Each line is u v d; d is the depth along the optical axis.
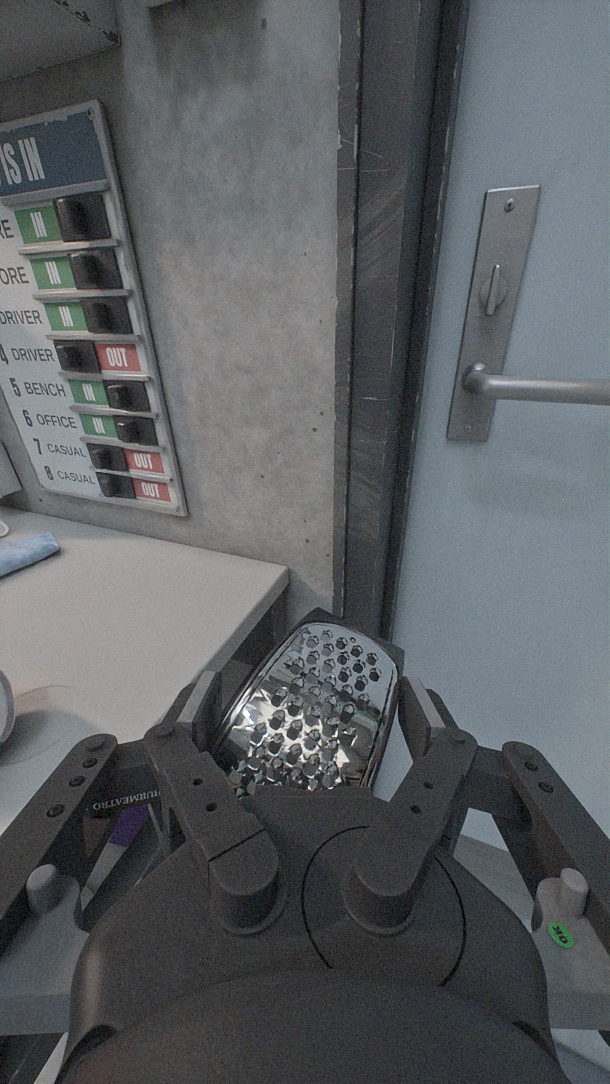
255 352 0.350
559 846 0.089
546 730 0.572
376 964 0.065
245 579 0.437
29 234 0.362
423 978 0.064
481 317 0.350
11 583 0.433
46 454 0.507
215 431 0.407
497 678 0.557
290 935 0.069
